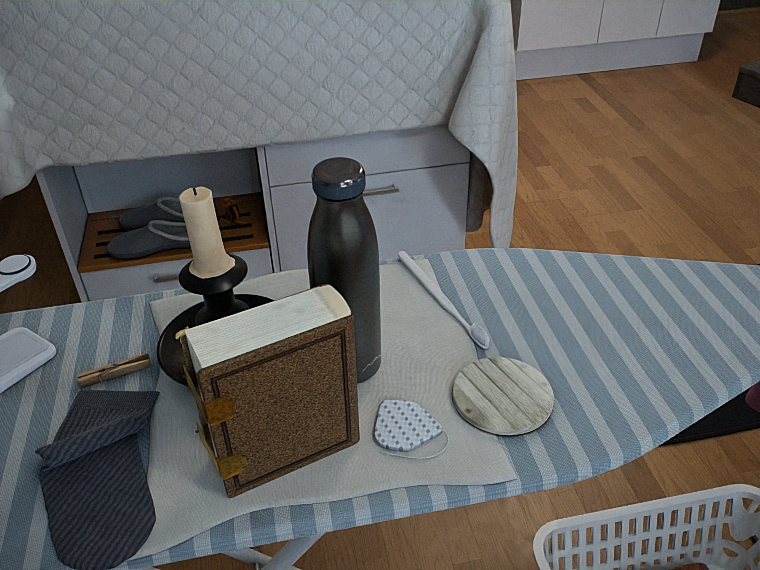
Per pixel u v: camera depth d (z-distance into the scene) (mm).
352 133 1856
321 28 1681
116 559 589
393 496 635
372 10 1681
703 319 806
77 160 1755
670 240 2466
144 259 2003
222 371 547
